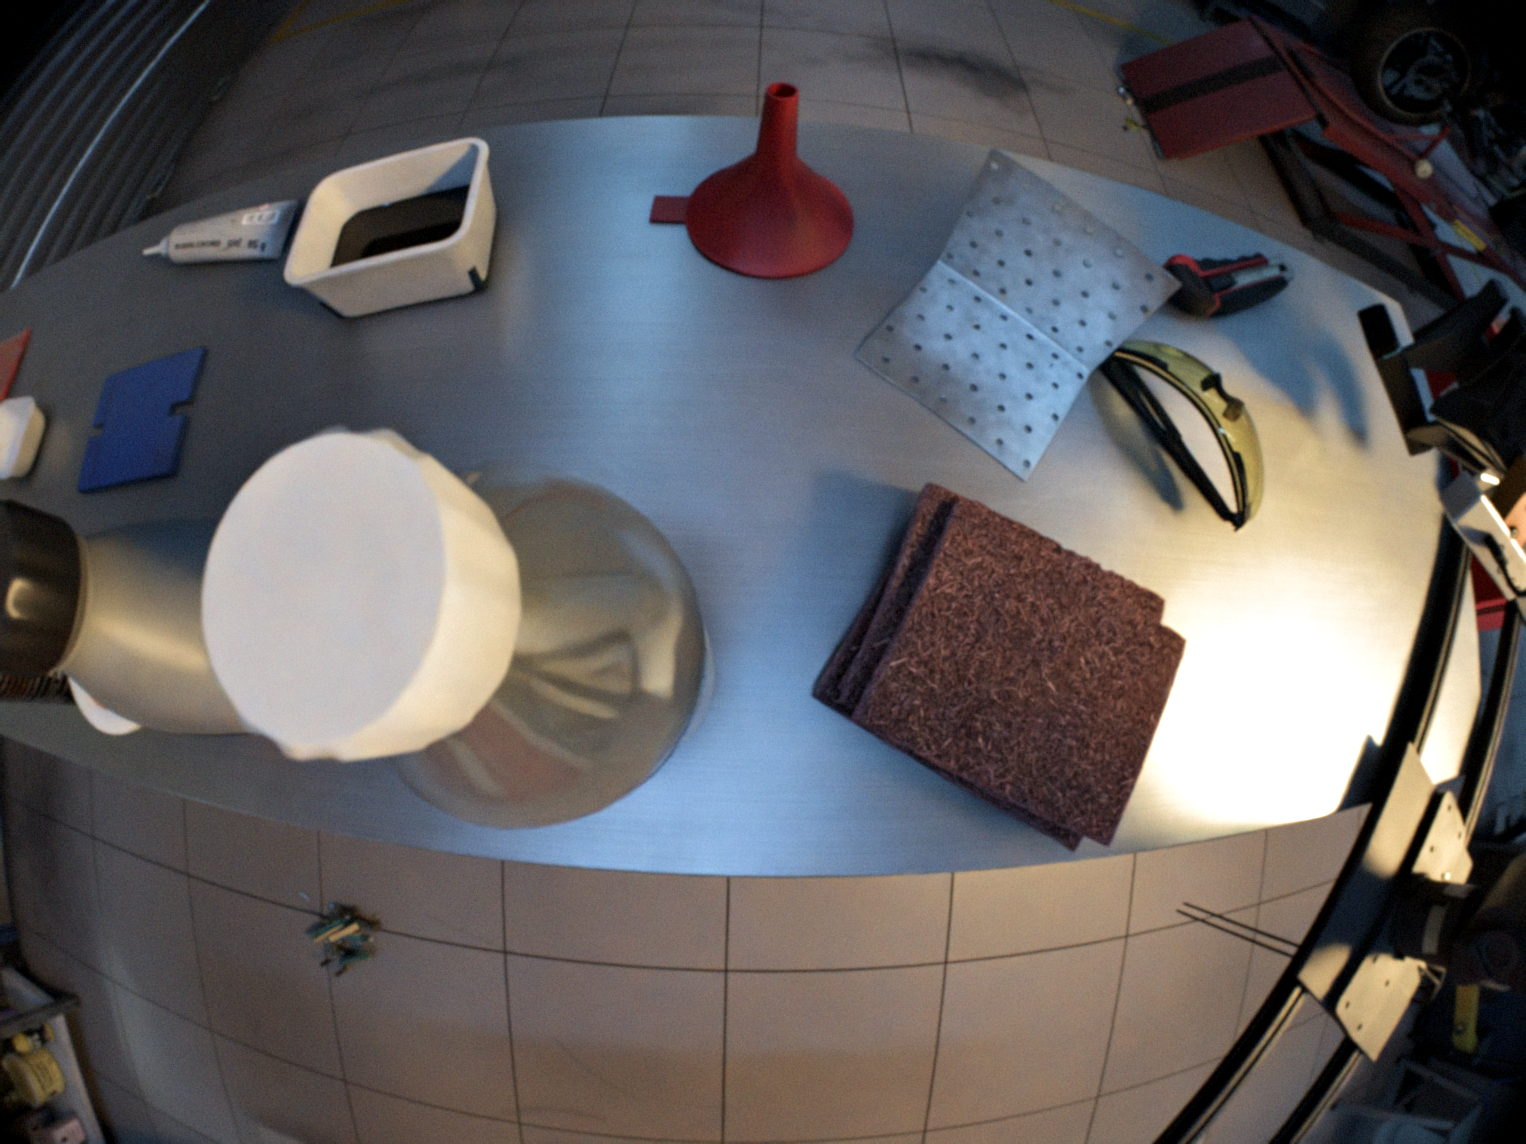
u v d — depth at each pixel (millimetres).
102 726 203
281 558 58
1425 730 303
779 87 259
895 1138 1048
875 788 303
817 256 344
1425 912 237
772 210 319
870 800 302
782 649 313
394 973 1063
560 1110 1031
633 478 323
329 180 287
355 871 1096
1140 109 1589
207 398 322
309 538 59
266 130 1429
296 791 287
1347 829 1198
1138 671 281
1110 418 344
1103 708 277
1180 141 1461
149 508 307
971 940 1134
